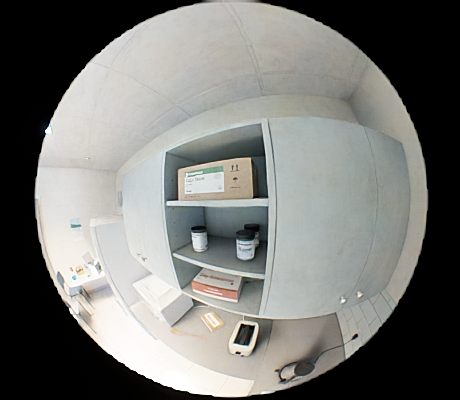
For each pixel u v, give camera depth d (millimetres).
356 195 180
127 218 632
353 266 169
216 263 375
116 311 518
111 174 1539
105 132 501
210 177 382
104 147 707
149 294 543
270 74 358
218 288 401
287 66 267
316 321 358
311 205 236
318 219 229
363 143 151
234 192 356
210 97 574
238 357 213
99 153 754
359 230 173
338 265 195
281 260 265
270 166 271
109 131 526
